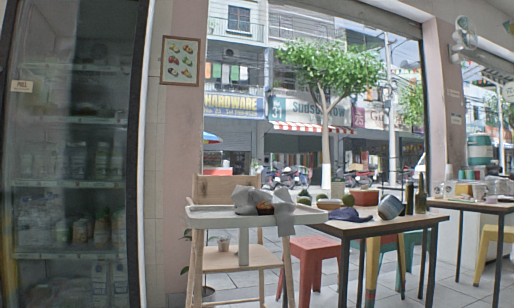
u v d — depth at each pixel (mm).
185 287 1768
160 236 1734
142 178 1527
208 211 1055
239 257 1092
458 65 2659
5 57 929
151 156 1738
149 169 1731
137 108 1106
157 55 1770
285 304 1461
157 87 1765
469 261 2213
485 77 4849
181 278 1763
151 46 1758
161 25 1783
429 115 2875
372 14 2679
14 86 947
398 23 2804
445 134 2681
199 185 1380
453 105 2743
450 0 2869
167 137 1776
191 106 1834
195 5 1864
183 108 1817
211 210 1064
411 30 2870
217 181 1405
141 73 1116
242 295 1962
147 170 1728
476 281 1863
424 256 1781
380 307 1708
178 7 1824
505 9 3261
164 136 1770
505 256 2401
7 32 931
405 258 1948
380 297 1858
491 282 1902
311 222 897
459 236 1998
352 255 2886
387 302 1771
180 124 1807
